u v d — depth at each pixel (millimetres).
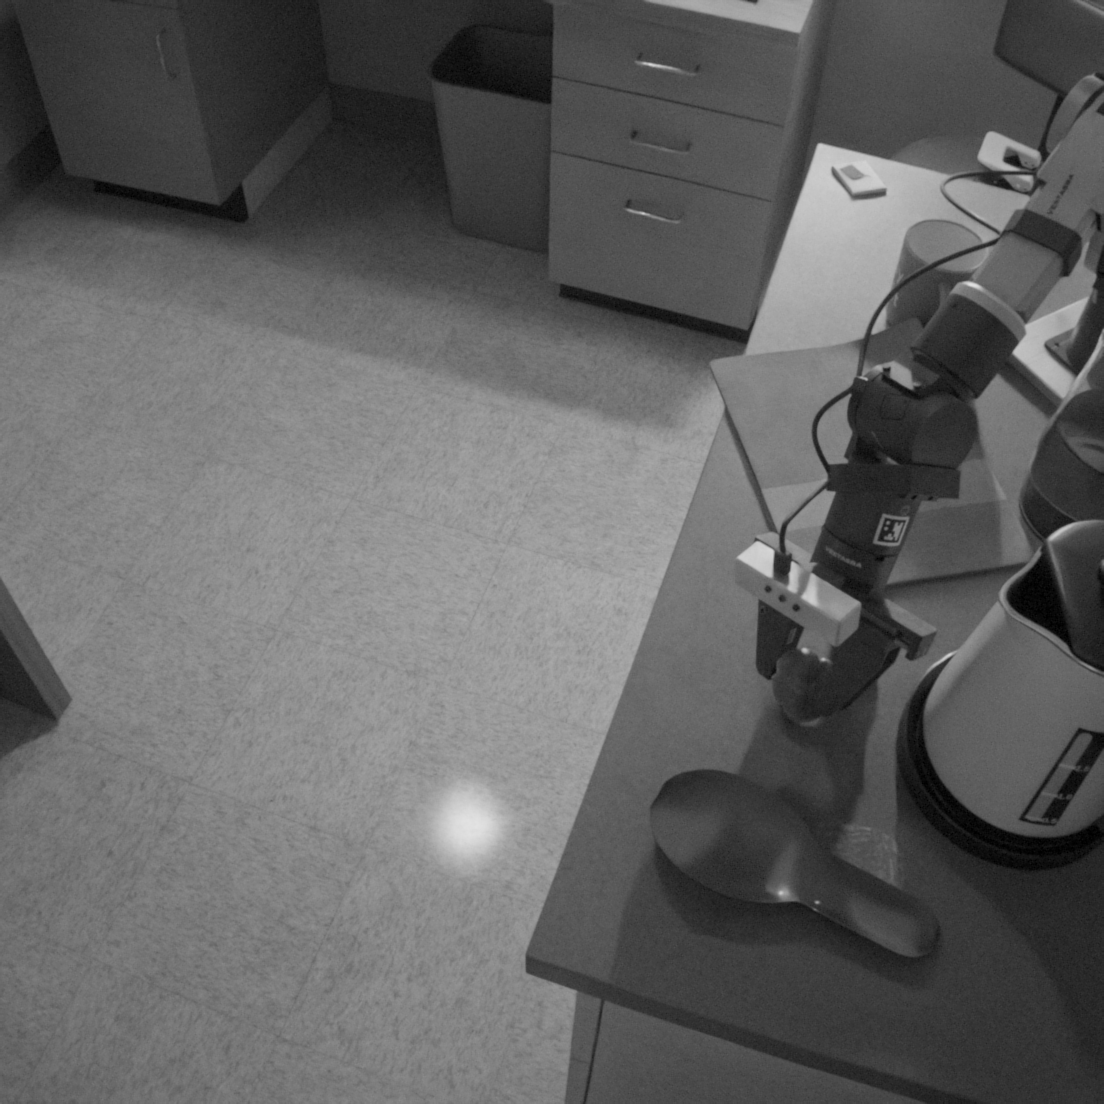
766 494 1029
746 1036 773
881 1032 763
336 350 2414
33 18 2275
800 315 1174
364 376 2371
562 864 830
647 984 781
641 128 2052
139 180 2550
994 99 2316
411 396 2340
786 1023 766
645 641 942
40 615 2014
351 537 2130
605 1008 823
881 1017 769
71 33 2278
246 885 1741
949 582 984
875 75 2368
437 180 2764
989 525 1015
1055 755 745
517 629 2023
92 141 2501
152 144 2453
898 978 785
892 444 782
